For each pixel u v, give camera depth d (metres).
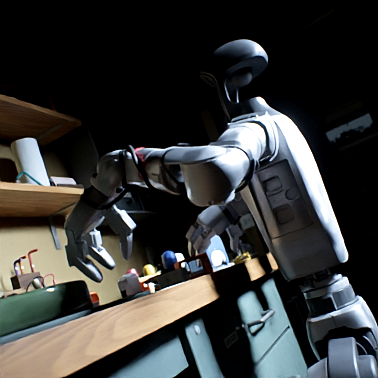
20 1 1.900
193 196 0.561
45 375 0.372
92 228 0.706
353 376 0.642
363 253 5.833
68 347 0.408
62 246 1.517
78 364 0.410
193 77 3.789
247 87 4.597
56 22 2.110
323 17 3.597
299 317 1.796
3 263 1.266
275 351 1.032
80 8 2.315
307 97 5.618
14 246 1.328
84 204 0.668
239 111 0.863
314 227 0.730
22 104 1.305
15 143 1.364
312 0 3.385
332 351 0.695
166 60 3.294
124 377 0.544
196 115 4.852
